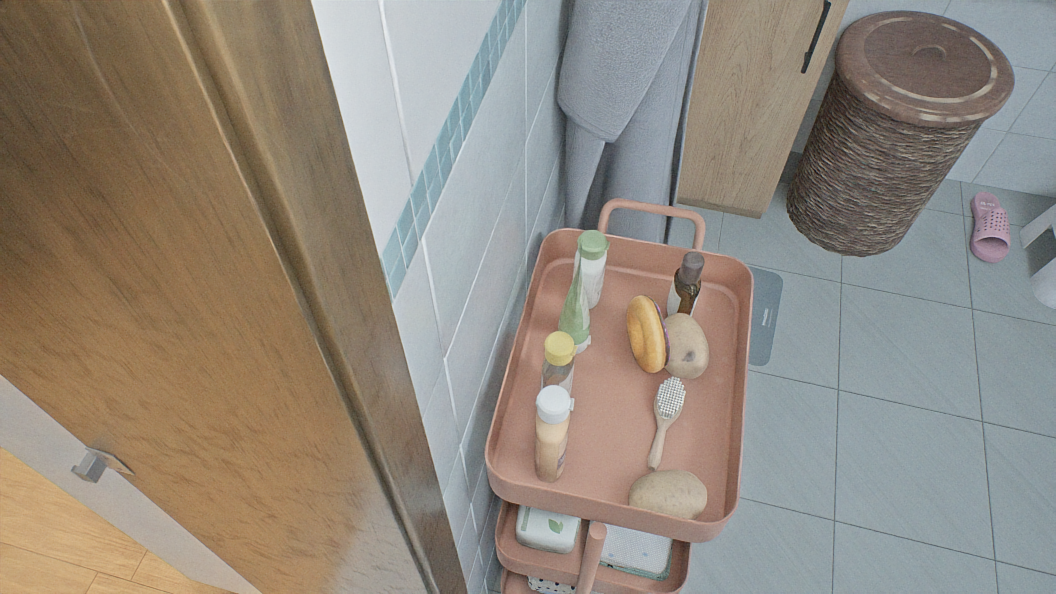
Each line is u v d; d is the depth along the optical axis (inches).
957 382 72.39
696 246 42.52
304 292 14.76
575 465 37.56
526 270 42.96
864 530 64.26
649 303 38.29
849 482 66.72
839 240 79.89
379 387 19.45
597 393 39.86
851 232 78.26
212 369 18.70
